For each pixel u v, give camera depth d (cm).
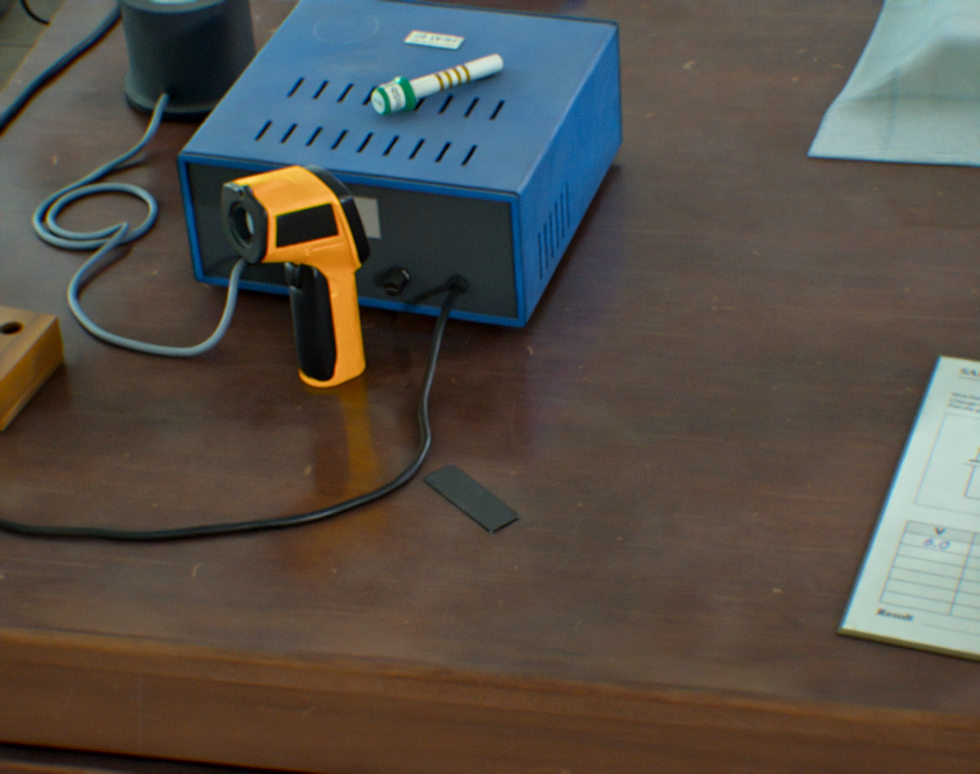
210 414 175.1
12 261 192.6
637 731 154.4
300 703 158.8
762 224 190.5
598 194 195.3
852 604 154.6
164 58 205.6
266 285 185.1
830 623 153.7
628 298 183.5
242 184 167.3
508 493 165.9
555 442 170.1
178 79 206.6
